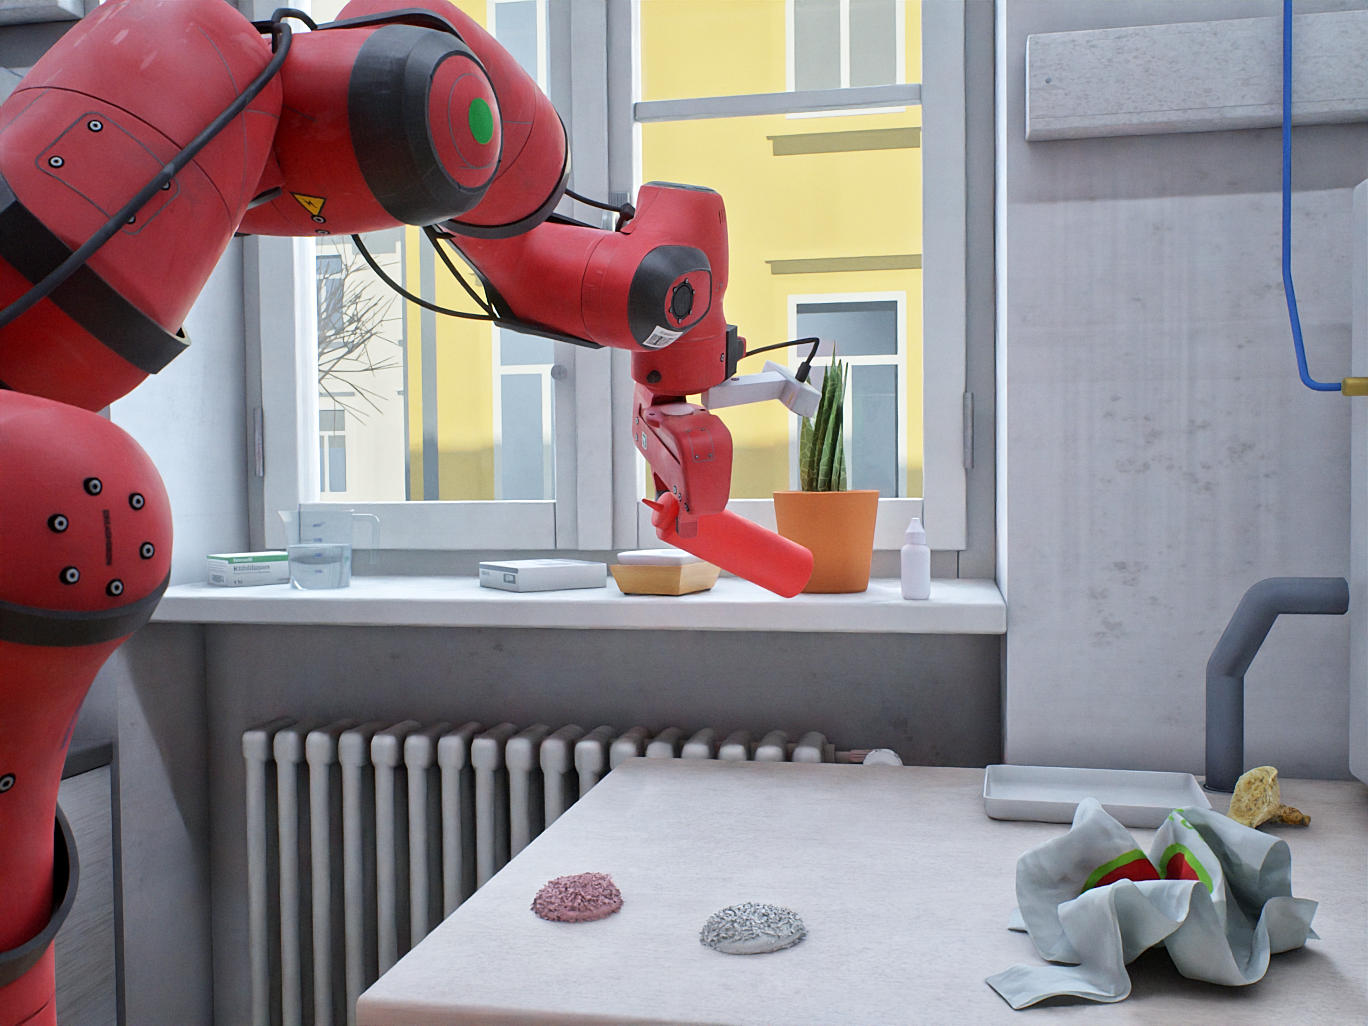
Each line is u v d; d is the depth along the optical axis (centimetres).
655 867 105.8
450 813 161.0
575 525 181.5
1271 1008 76.9
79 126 54.5
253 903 166.6
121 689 163.9
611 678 171.3
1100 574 139.5
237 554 176.5
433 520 185.6
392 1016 79.3
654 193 109.3
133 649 166.4
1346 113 129.2
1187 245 136.7
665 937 89.8
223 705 182.5
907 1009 77.3
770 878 102.6
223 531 187.2
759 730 167.7
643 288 103.0
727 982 81.7
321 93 65.7
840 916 93.6
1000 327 156.1
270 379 189.7
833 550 151.6
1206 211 136.2
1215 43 130.5
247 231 73.8
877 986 80.8
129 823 165.4
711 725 168.9
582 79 177.6
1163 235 137.1
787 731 167.0
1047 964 84.1
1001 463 154.7
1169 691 138.6
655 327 104.7
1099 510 139.3
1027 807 117.9
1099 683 140.0
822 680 165.9
